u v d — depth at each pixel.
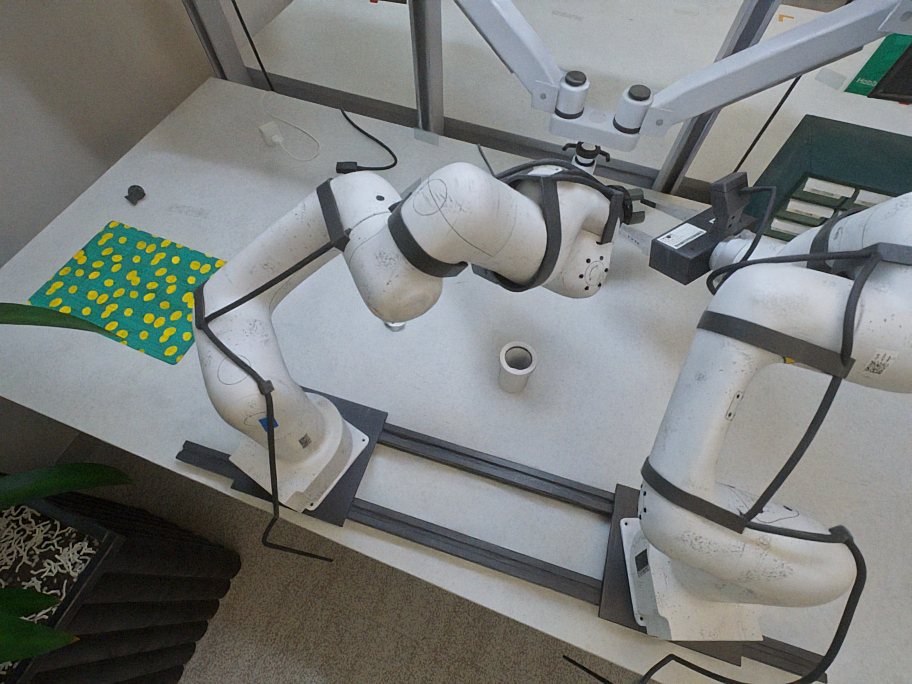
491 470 0.683
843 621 0.384
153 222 0.959
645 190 1.016
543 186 0.428
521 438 0.739
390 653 1.278
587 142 0.842
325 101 1.244
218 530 1.430
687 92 0.721
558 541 0.664
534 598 0.629
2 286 0.877
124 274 0.890
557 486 0.678
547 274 0.470
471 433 0.742
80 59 1.146
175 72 1.398
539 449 0.730
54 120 1.135
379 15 1.367
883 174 0.705
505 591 0.633
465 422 0.751
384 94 1.179
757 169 1.052
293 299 0.867
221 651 1.277
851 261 0.383
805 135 0.751
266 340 0.480
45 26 1.058
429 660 1.271
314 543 1.414
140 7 1.242
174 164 1.046
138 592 0.957
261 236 0.473
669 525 0.387
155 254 0.915
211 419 0.750
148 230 0.948
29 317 0.577
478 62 1.252
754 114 1.150
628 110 0.769
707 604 0.527
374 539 0.664
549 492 0.668
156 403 0.763
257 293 0.446
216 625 1.307
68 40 1.109
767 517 0.382
